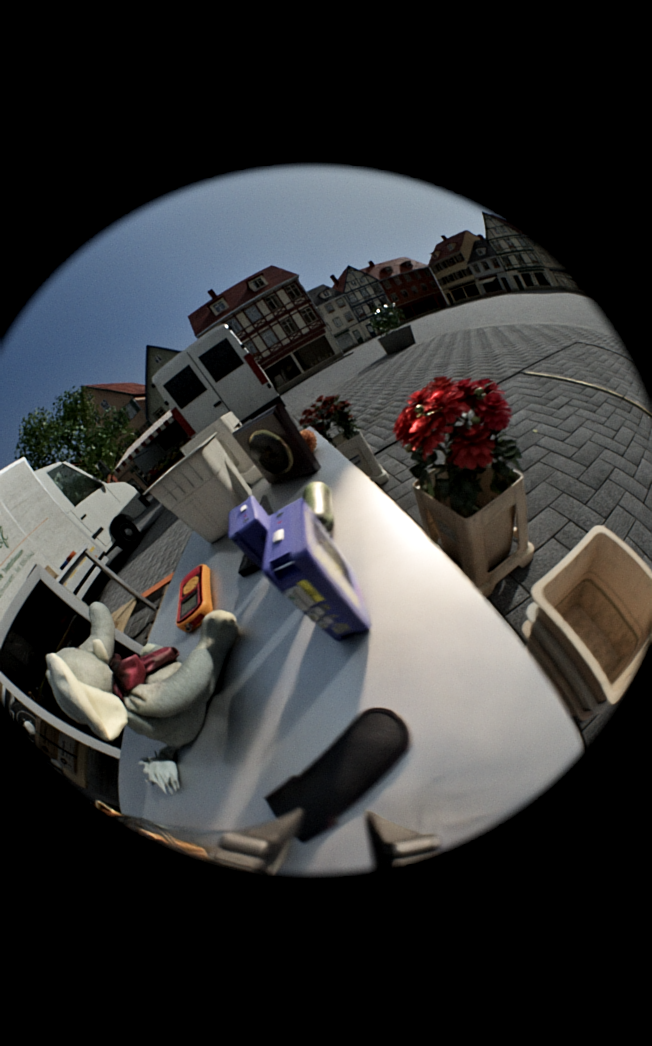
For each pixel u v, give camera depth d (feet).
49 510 8.790
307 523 0.704
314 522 0.823
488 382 1.396
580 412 2.746
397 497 4.048
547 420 3.188
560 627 0.727
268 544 0.694
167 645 1.345
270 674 0.855
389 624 0.775
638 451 1.463
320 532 0.903
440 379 1.587
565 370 3.802
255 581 1.377
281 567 0.618
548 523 2.143
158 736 0.624
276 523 0.766
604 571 0.840
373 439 6.442
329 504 1.391
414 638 0.692
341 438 4.772
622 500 1.514
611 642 0.748
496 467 1.601
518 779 0.226
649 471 1.192
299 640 0.916
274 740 0.635
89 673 0.541
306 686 0.749
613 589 0.763
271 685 0.814
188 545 2.552
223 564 1.752
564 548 1.841
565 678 0.770
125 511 14.725
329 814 0.367
